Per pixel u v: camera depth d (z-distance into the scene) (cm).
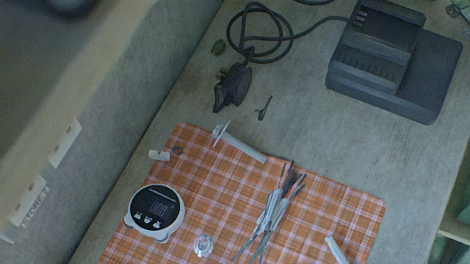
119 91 58.0
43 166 16.8
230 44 72.7
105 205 64.4
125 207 64.4
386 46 63.2
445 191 66.3
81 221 61.7
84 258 62.0
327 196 65.4
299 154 67.6
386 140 68.6
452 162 67.8
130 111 62.4
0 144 15.3
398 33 65.6
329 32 74.4
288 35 74.0
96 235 63.0
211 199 64.9
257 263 62.2
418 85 67.3
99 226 63.4
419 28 66.0
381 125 69.4
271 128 68.8
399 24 66.1
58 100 16.1
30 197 43.3
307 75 71.8
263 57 72.6
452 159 67.9
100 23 16.9
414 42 65.3
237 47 72.3
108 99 56.4
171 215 61.3
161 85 67.9
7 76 16.1
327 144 68.2
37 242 54.2
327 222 64.2
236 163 66.6
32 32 16.7
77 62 16.4
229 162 66.7
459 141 68.9
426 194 66.1
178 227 63.5
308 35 74.1
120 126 61.5
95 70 17.4
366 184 66.4
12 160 15.2
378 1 65.4
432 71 68.1
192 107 69.5
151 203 61.7
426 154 68.1
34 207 44.4
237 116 69.2
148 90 64.8
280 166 66.7
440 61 68.6
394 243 63.8
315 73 71.9
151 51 61.4
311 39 73.9
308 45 73.5
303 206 64.9
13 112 15.7
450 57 68.9
